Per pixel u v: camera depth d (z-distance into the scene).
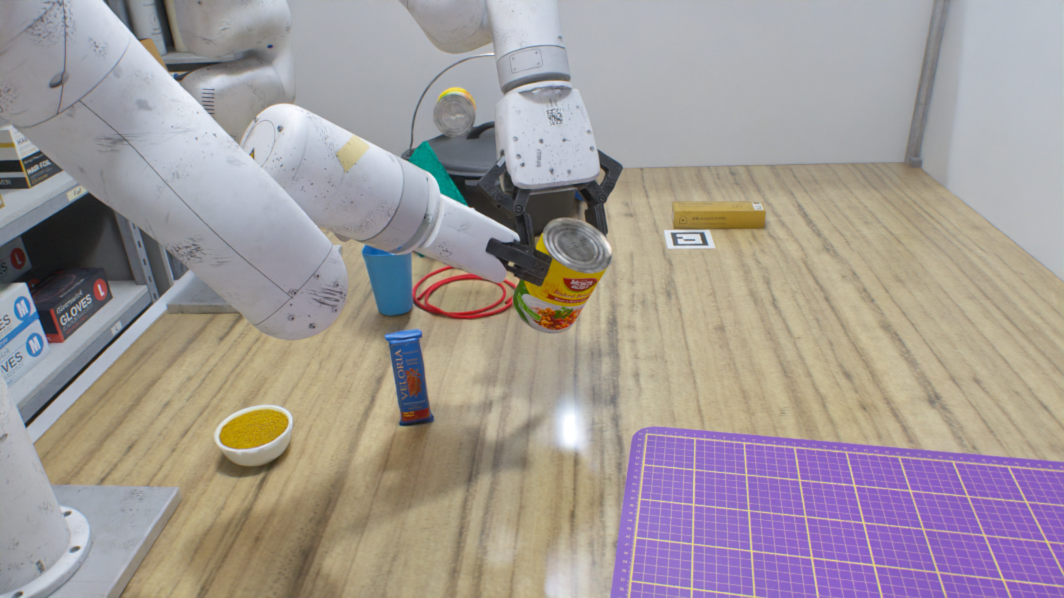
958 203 1.348
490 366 0.946
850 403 0.844
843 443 0.779
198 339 1.040
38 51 0.384
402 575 0.657
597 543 0.679
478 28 0.807
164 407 0.899
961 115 1.357
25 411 1.524
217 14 0.967
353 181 0.549
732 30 1.463
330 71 1.552
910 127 1.525
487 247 0.656
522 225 0.782
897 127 1.527
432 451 0.804
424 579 0.652
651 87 1.524
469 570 0.658
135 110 0.427
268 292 0.480
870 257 1.170
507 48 0.776
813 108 1.521
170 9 2.600
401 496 0.745
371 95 1.570
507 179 0.817
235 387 0.930
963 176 1.353
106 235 1.964
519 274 0.707
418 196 0.598
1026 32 1.152
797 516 0.692
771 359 0.930
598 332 1.007
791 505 0.705
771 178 1.507
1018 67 1.175
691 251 1.219
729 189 1.463
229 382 0.941
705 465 0.760
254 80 1.055
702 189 1.469
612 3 1.455
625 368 0.928
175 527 0.720
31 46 0.382
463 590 0.639
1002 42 1.219
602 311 1.057
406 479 0.767
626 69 1.511
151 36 2.581
